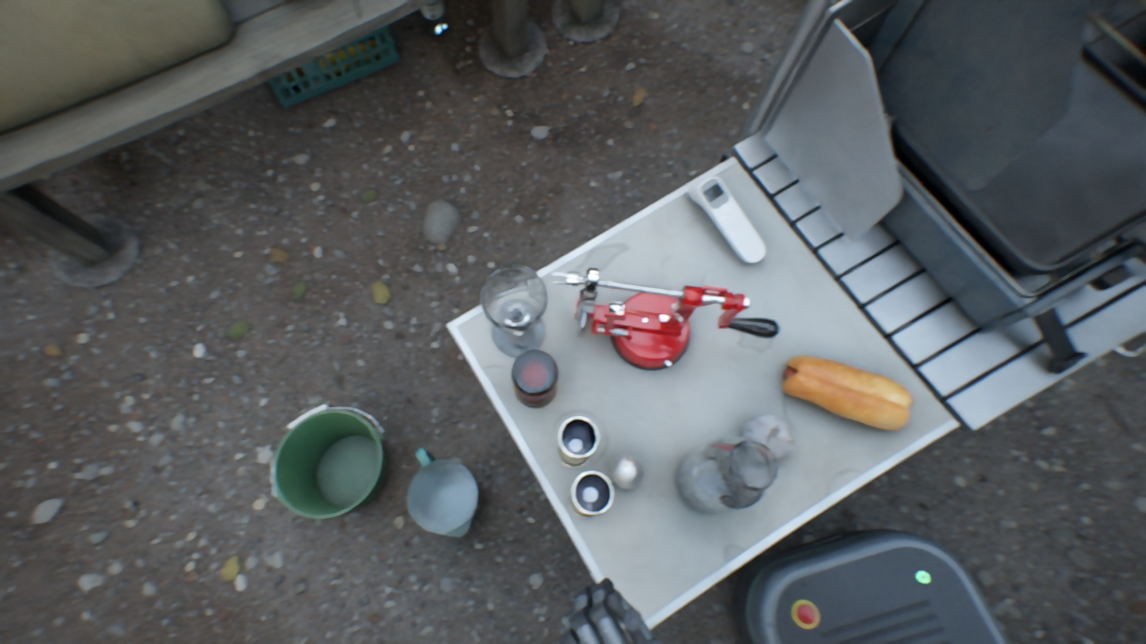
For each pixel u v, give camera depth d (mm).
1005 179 896
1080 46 668
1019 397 917
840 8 802
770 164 1024
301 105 1996
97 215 1887
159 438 1712
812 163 959
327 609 1592
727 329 949
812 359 890
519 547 1626
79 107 1523
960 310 952
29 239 1872
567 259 983
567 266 980
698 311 957
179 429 1721
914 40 803
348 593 1602
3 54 1364
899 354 949
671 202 1009
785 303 959
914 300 957
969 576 1375
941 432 904
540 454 899
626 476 847
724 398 920
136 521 1659
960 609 1354
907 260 975
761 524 871
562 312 959
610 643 642
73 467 1700
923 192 912
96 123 1512
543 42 2051
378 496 1662
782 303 959
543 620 1577
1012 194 890
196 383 1752
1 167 1480
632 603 845
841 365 888
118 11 1393
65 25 1369
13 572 1633
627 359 930
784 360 935
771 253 982
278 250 1859
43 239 1689
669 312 852
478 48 2050
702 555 861
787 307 957
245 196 1914
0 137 1501
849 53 809
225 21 1532
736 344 942
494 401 920
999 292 874
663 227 997
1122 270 906
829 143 910
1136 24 1013
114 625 1594
